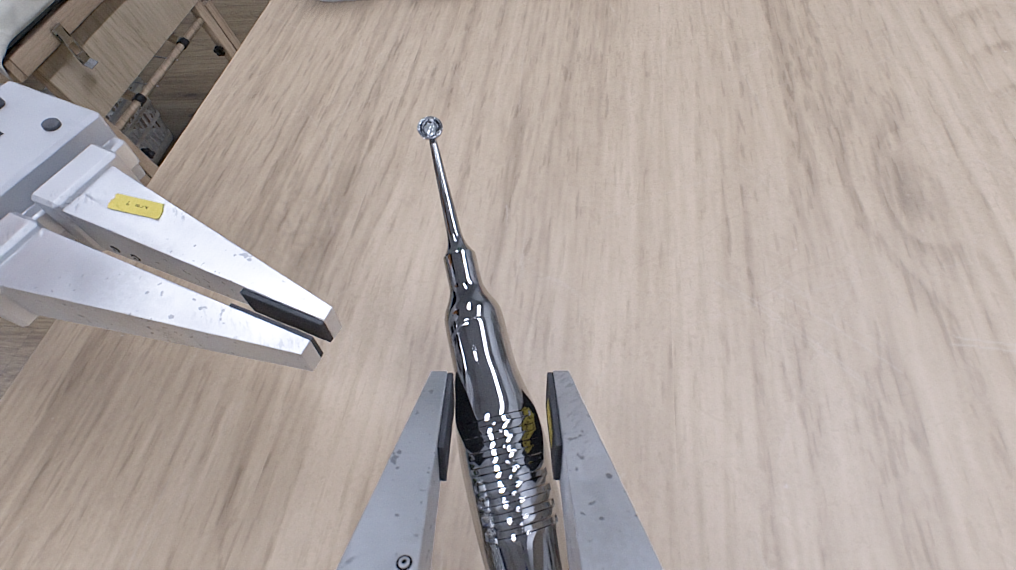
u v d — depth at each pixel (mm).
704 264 288
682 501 225
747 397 246
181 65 2166
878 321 258
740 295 275
